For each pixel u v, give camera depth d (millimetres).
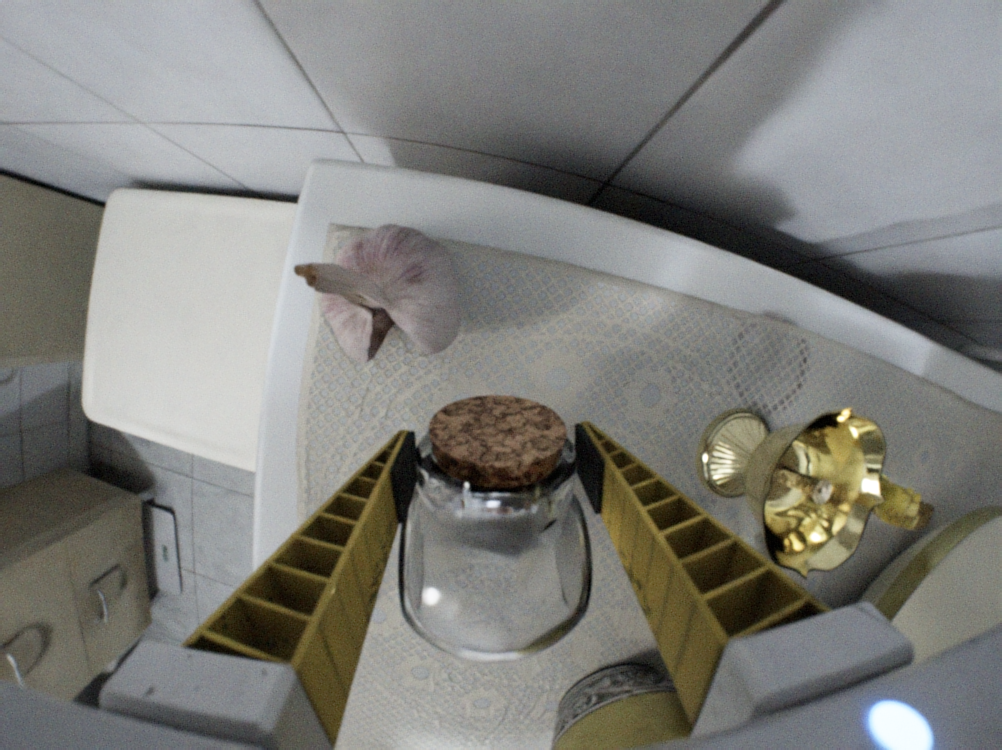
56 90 195
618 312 193
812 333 199
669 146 210
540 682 216
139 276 448
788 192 213
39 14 120
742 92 143
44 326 539
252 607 60
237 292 460
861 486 143
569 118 209
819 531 150
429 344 158
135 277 447
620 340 194
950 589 138
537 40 147
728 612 61
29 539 600
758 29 106
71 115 238
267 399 189
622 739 150
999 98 83
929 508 152
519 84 185
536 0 123
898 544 224
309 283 120
